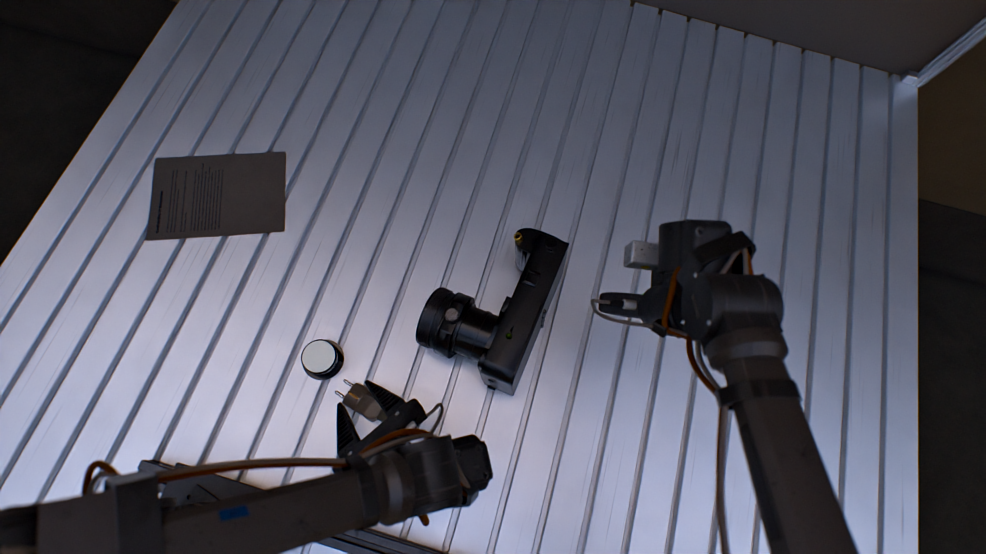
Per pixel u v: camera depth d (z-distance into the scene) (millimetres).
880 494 738
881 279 845
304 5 953
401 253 803
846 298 829
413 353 753
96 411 698
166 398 709
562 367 761
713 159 901
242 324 750
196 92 876
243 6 952
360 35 939
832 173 908
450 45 945
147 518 288
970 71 1121
